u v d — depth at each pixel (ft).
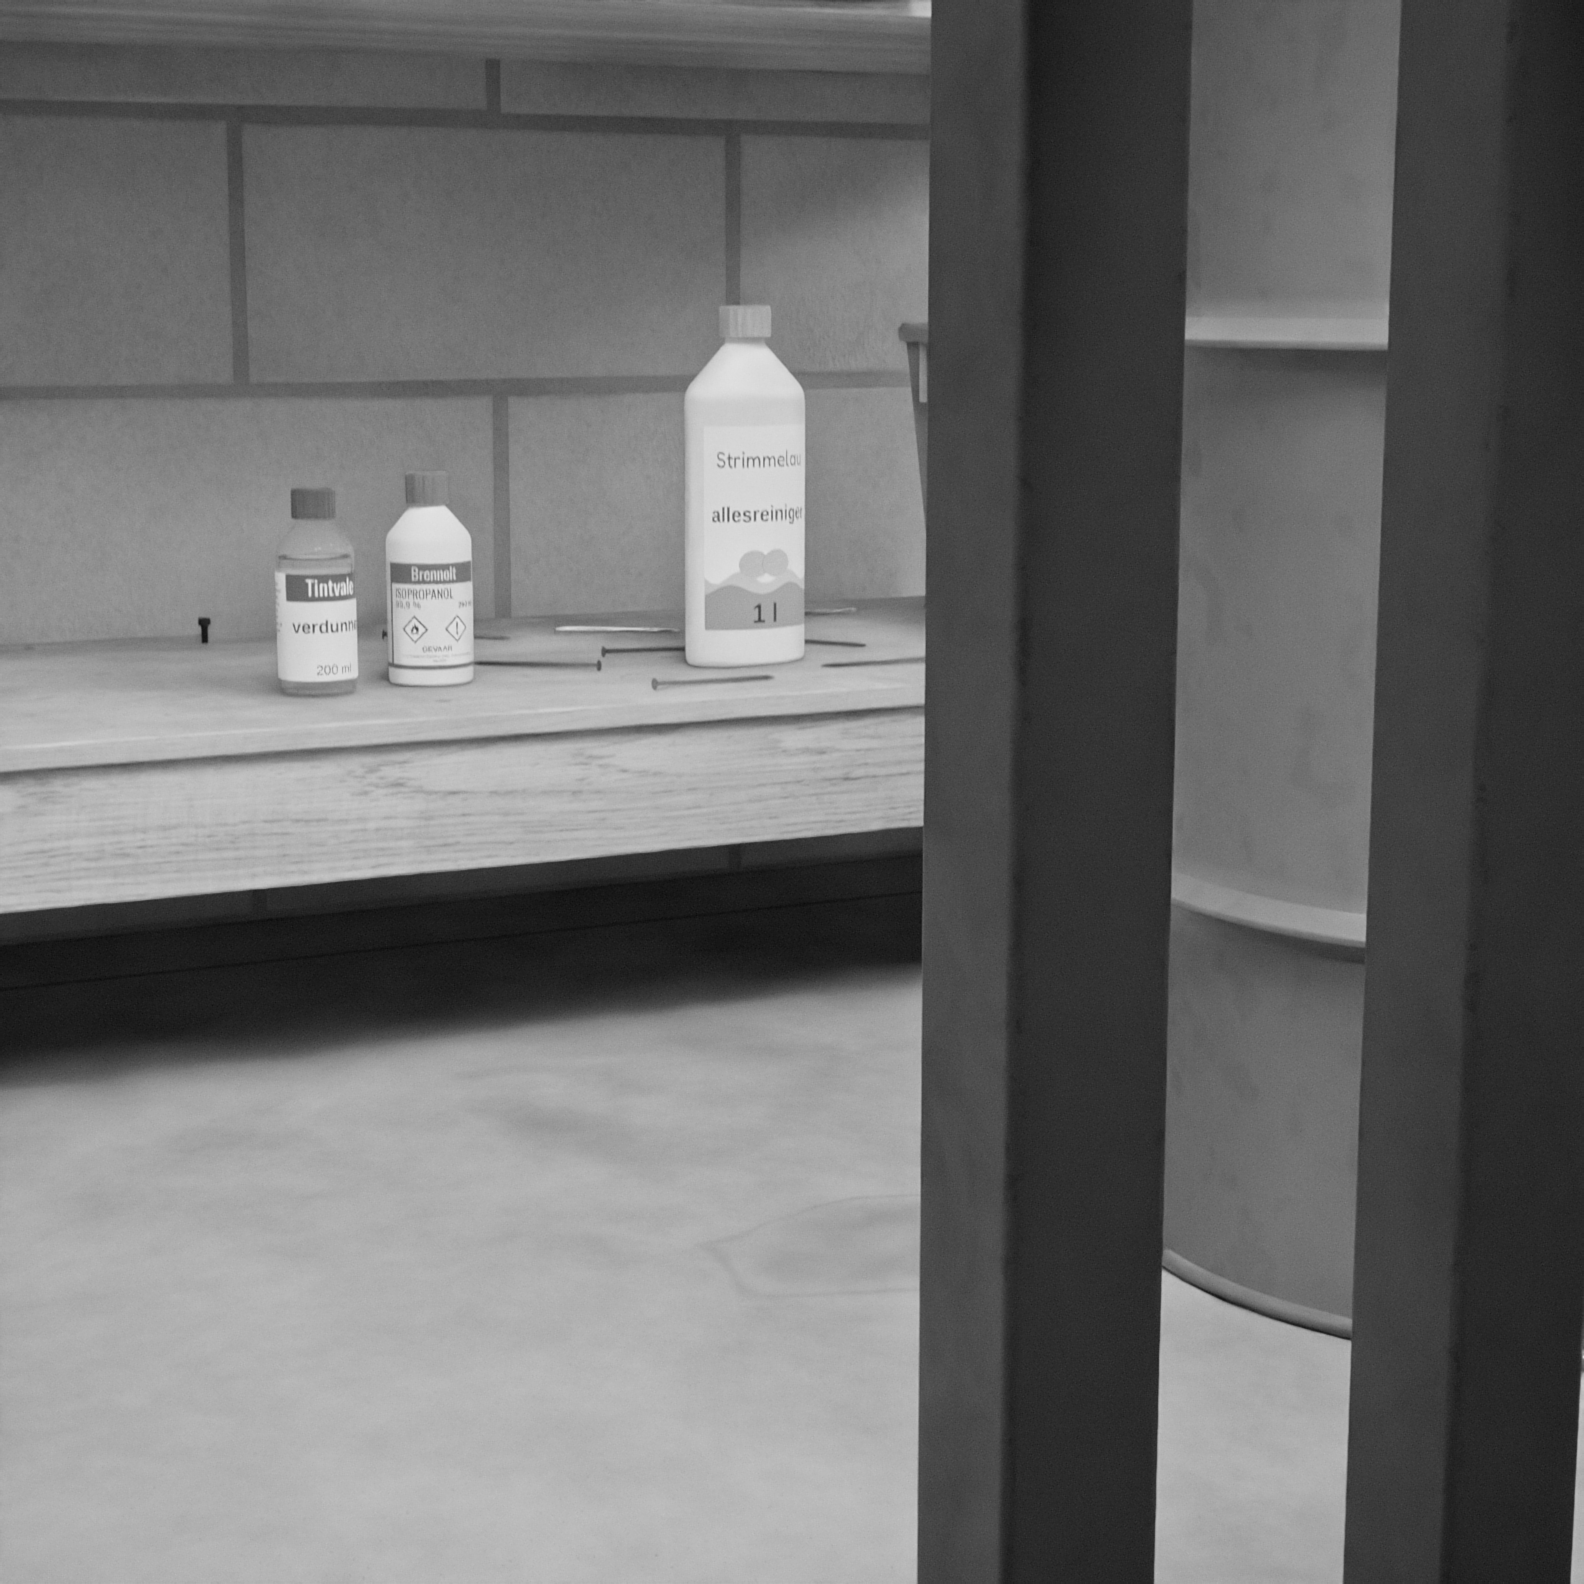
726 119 8.328
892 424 8.730
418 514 6.618
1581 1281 2.205
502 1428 4.470
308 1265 5.215
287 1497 4.215
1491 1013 2.121
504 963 7.552
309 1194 5.624
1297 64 4.617
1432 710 2.122
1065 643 1.901
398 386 8.008
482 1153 5.892
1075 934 1.941
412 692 6.565
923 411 7.458
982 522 1.912
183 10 6.353
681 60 7.712
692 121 8.281
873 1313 4.973
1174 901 5.022
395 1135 6.017
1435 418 2.094
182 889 6.021
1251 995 4.920
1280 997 4.867
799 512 7.038
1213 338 4.789
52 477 7.611
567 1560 4.007
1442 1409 2.177
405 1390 4.624
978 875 1.954
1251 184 4.727
